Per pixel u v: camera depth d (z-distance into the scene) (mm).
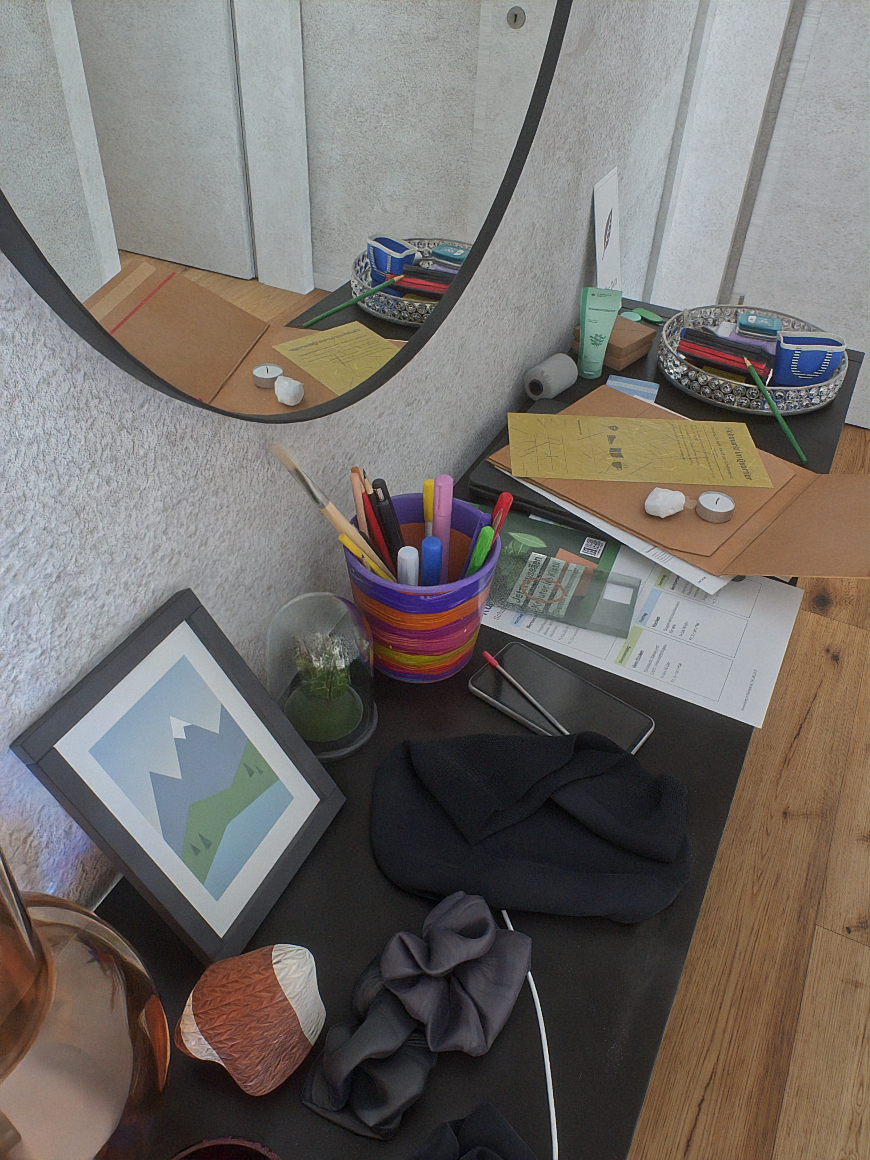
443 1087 575
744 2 2197
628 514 994
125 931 644
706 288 2629
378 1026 560
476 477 1046
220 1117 557
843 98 2249
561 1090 576
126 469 568
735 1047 1350
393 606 755
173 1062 580
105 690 587
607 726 790
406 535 852
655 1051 597
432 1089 574
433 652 797
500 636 882
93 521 556
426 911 664
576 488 1027
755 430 1188
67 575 550
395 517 818
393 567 831
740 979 1428
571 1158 548
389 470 938
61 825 624
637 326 1320
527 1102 570
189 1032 542
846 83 2228
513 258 1069
